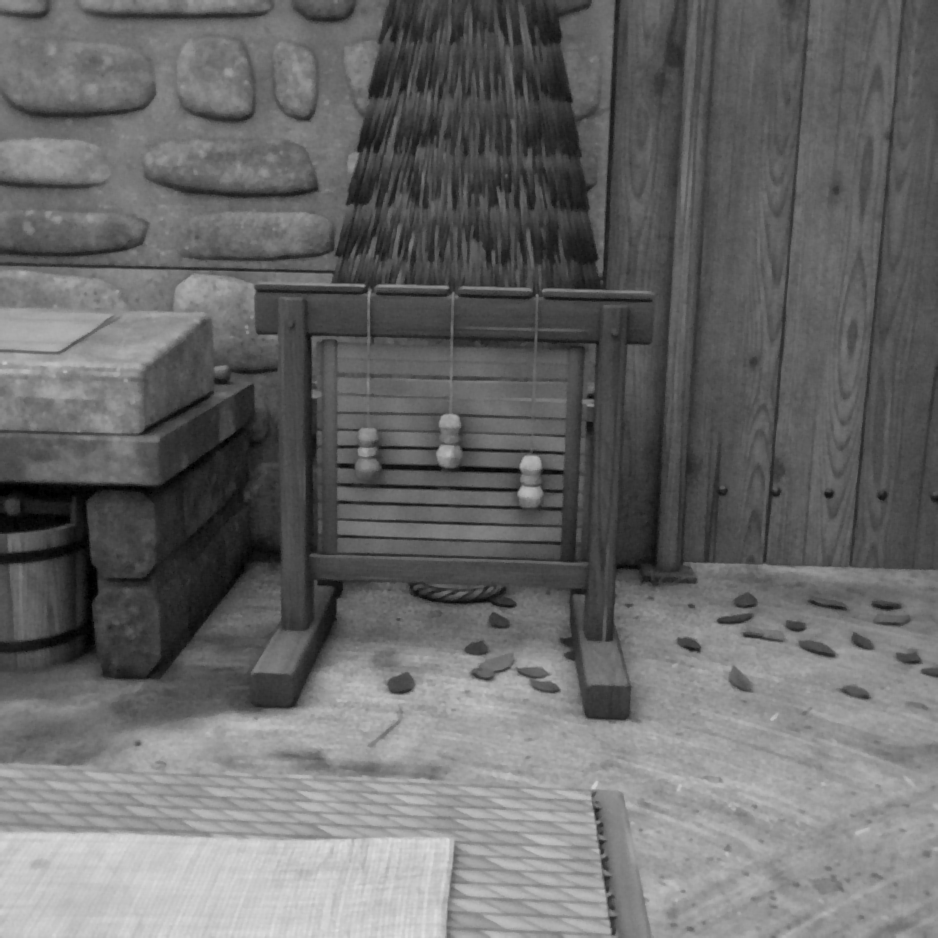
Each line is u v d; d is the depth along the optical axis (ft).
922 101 7.195
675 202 7.477
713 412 7.647
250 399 7.441
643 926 1.570
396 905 1.536
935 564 7.811
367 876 1.606
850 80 7.181
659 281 7.586
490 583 6.074
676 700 5.772
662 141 7.401
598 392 5.778
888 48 7.134
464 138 6.953
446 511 6.026
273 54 7.307
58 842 1.671
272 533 7.878
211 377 6.753
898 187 7.308
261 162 7.413
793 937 3.832
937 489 7.703
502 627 6.781
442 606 7.135
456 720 5.476
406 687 5.823
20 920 1.485
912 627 6.946
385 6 7.237
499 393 5.887
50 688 5.739
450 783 1.896
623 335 5.703
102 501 5.667
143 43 7.337
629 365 7.709
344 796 1.844
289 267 7.598
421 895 1.559
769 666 6.259
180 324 6.383
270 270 7.881
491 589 7.260
